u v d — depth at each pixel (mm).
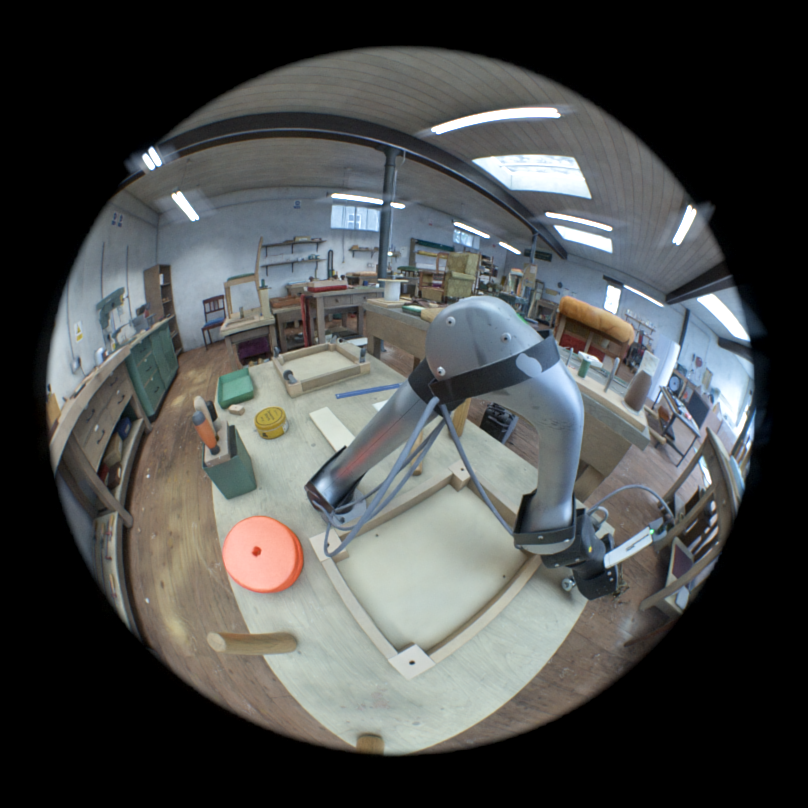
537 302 6463
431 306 1025
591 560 172
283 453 549
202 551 628
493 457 593
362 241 4081
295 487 466
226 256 2579
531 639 178
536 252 6108
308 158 1606
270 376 901
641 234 1222
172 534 609
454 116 751
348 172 2328
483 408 1909
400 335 931
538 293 6494
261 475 476
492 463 574
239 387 806
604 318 1342
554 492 158
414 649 173
